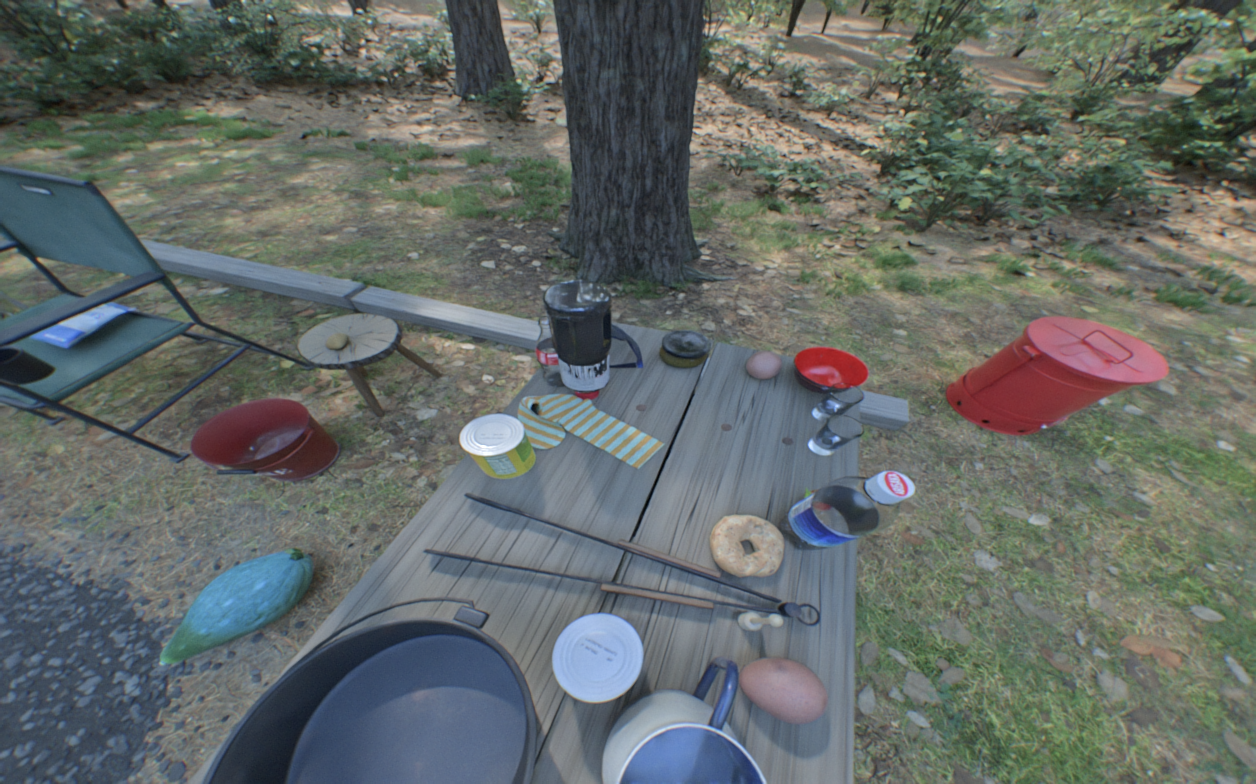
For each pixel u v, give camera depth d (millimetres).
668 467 603
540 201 2842
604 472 592
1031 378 1389
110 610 1054
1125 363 1282
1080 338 1362
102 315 1219
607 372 622
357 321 1401
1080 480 1461
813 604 480
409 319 1901
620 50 1382
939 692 1007
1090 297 2342
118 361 1153
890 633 1093
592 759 379
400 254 2346
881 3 10461
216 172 3050
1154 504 1407
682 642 447
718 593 484
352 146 3576
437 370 1709
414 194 2893
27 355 921
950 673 1035
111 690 942
